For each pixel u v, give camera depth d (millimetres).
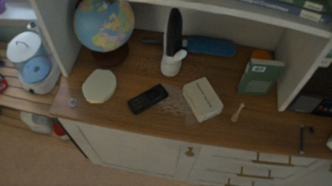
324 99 810
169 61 924
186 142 940
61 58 898
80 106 926
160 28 1084
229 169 1181
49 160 1617
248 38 1037
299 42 798
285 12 592
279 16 583
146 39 1052
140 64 1018
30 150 1643
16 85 1173
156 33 1097
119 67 1010
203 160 1091
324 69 863
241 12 590
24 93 1152
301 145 857
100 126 915
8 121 1591
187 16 1000
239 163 1059
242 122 907
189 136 880
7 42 1388
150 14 1024
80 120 904
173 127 895
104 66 1003
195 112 896
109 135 1047
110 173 1595
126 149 1168
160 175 1463
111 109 923
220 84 981
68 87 963
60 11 817
